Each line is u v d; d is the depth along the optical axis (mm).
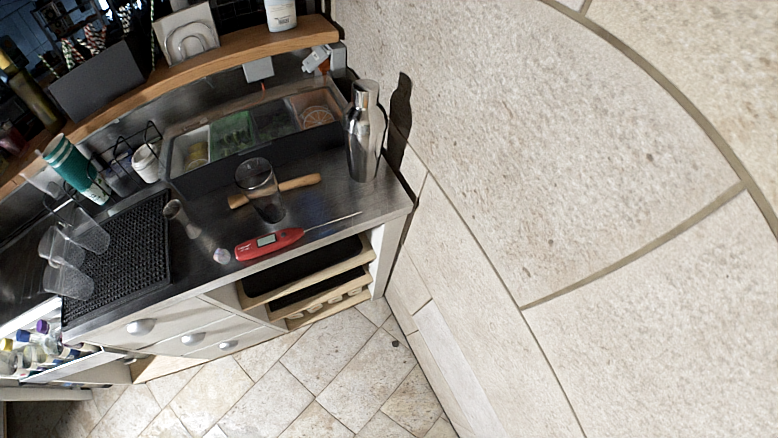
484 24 217
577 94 168
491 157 303
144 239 419
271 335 1026
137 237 425
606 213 184
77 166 332
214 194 503
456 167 380
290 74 660
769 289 54
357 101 378
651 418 148
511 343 393
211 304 517
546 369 319
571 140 193
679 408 118
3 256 291
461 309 537
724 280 87
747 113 53
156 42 2358
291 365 1111
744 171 66
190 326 562
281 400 1021
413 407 1069
